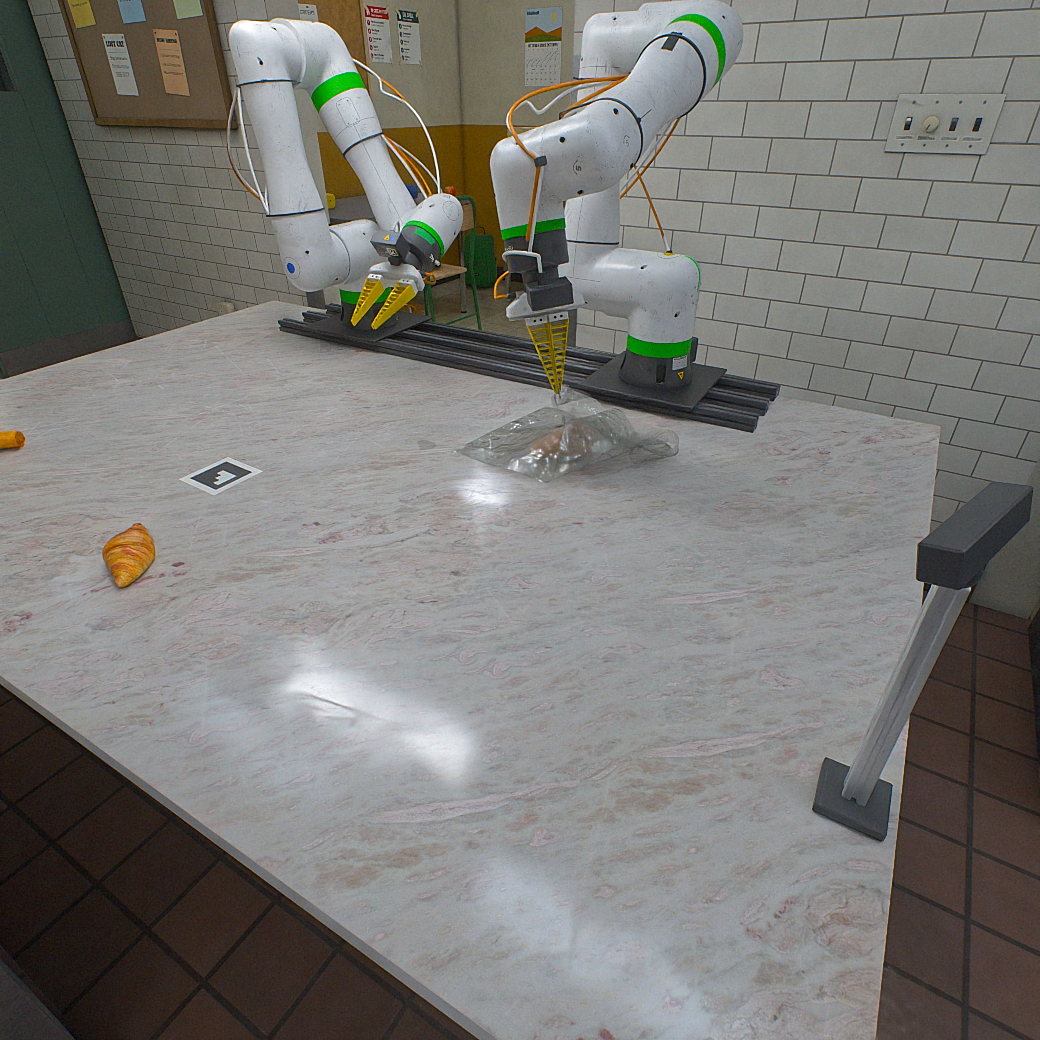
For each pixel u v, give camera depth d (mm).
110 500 1061
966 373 1677
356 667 749
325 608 835
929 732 1549
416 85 4444
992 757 1490
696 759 644
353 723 682
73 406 1385
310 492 1081
